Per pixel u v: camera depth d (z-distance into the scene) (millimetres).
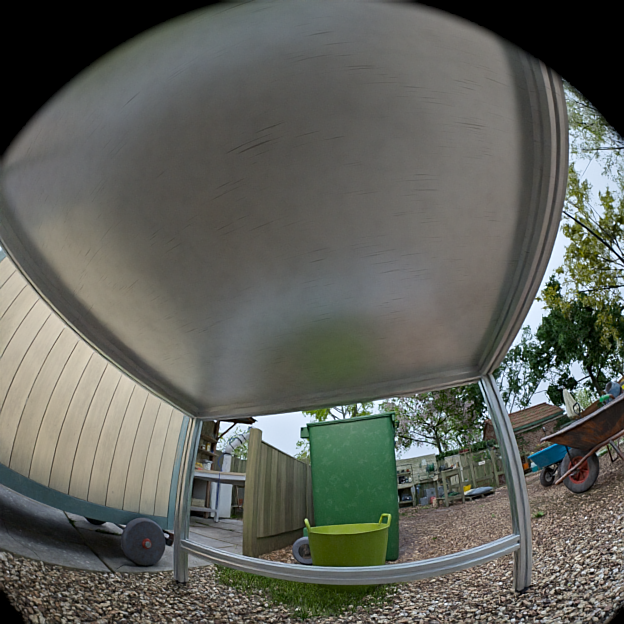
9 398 200
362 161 219
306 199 276
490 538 837
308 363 648
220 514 3159
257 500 1352
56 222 155
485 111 87
